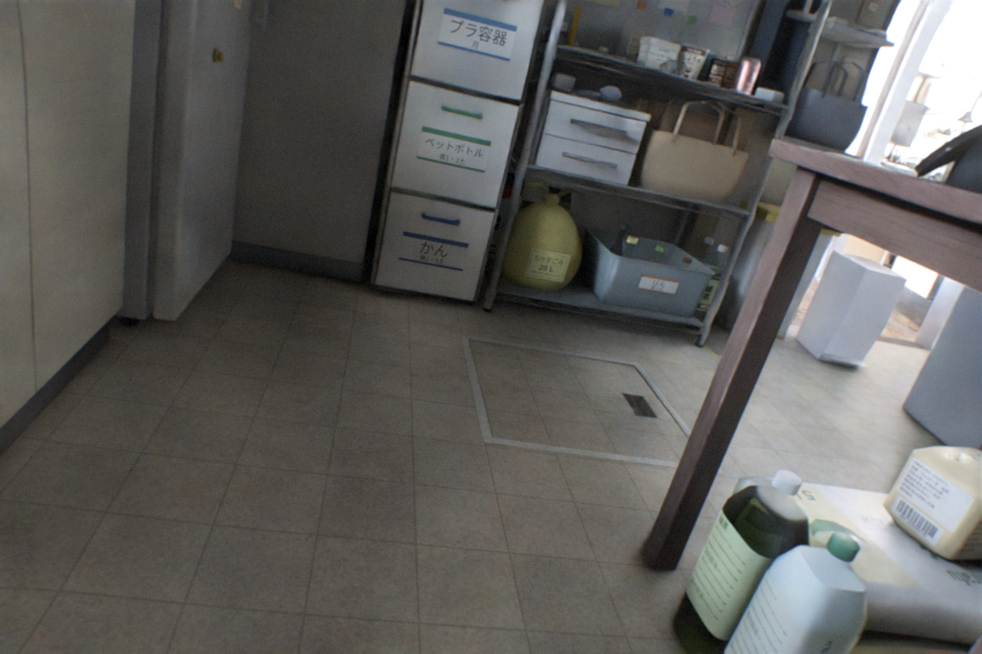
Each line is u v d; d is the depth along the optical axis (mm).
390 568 952
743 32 2206
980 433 1745
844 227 782
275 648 786
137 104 1233
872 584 833
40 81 861
